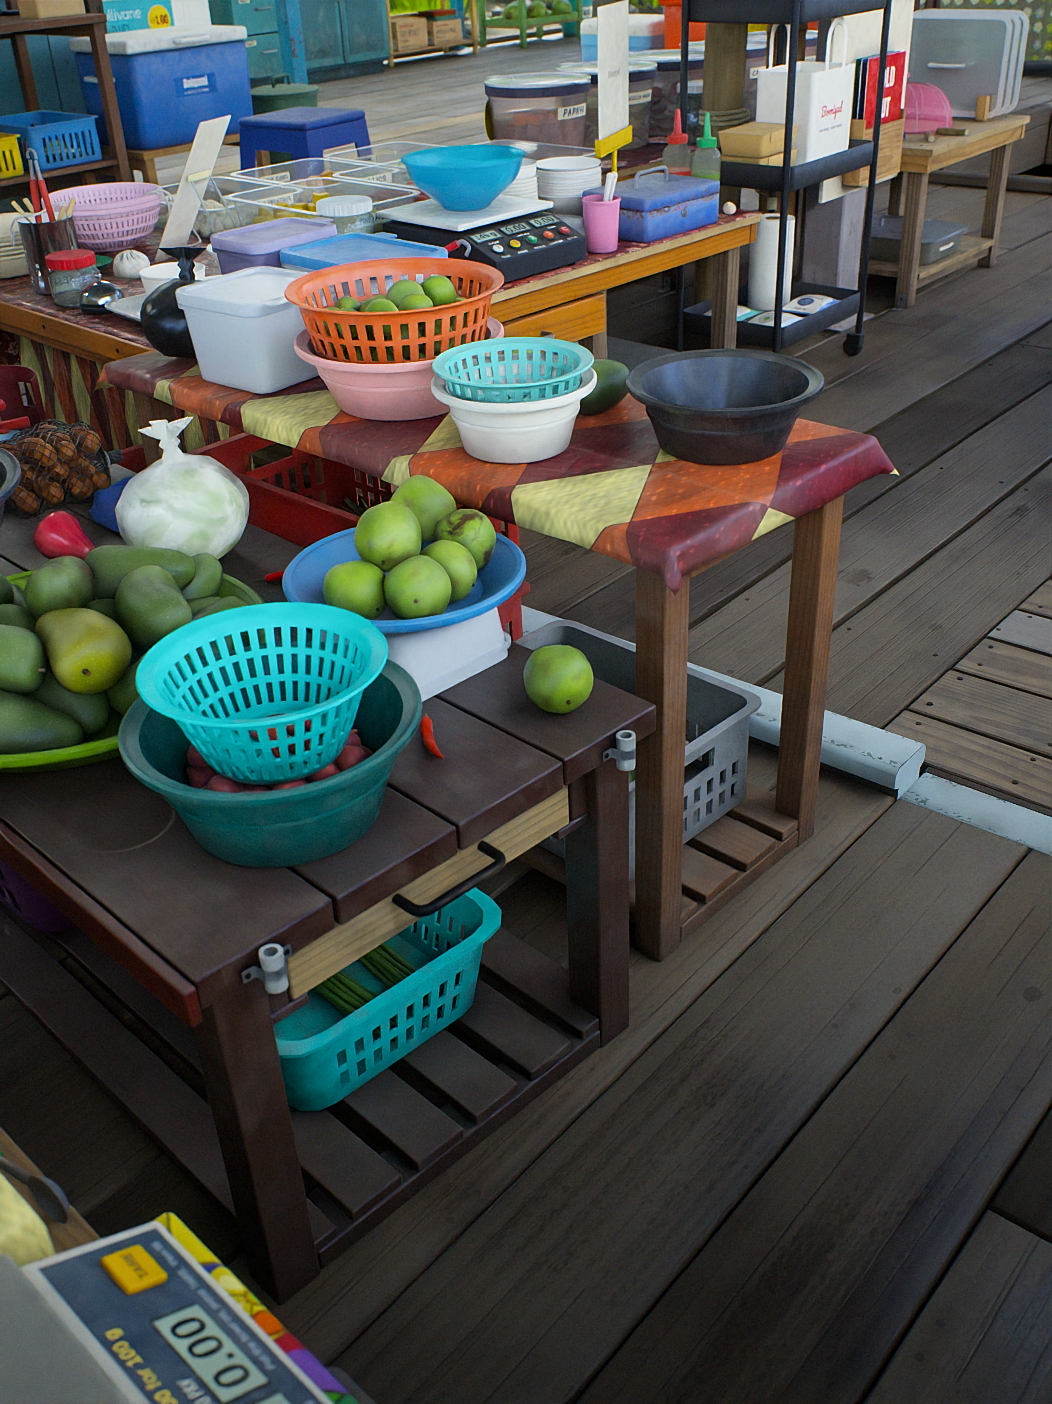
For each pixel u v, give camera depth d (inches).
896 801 72.31
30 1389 25.26
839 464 56.78
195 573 54.71
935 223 161.72
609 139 118.86
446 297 62.82
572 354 58.62
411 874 43.30
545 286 101.58
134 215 113.07
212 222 106.92
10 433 92.73
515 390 55.06
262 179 126.74
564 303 109.18
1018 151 263.39
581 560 99.90
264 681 45.44
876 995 59.75
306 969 43.09
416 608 48.75
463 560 50.50
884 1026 58.89
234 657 44.96
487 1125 53.25
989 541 99.84
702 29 235.77
